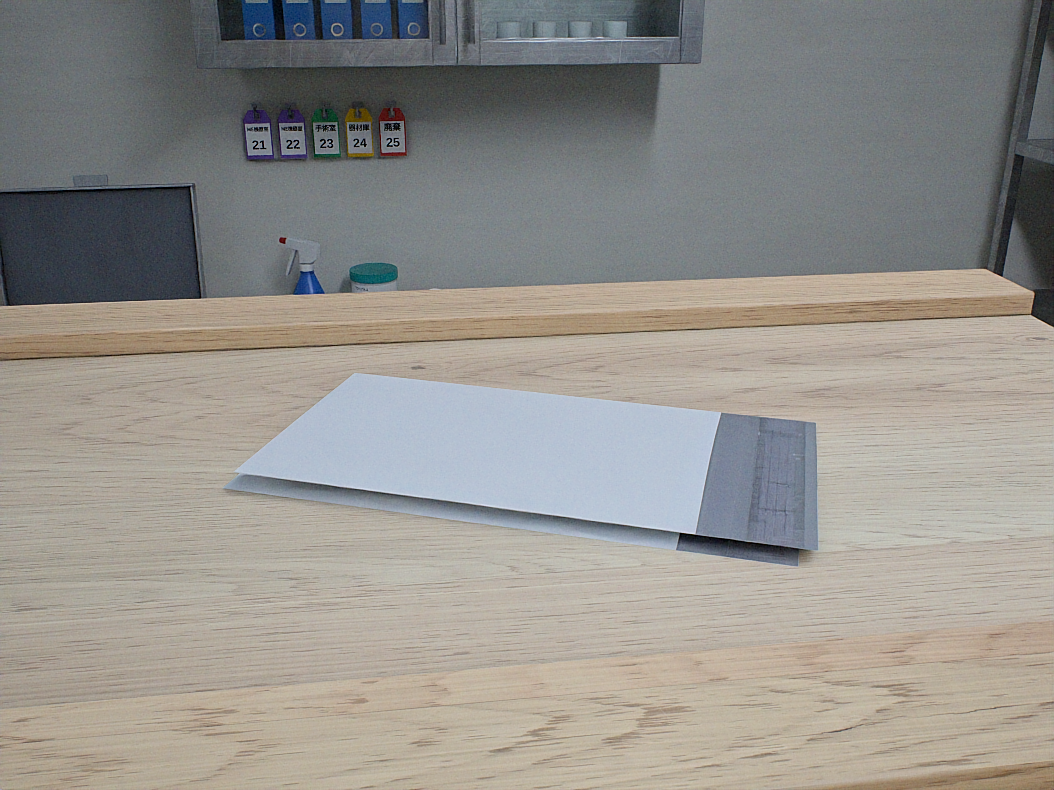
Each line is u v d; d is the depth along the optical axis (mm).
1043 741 323
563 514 478
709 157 2509
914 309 769
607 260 2573
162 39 2246
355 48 2005
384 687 347
